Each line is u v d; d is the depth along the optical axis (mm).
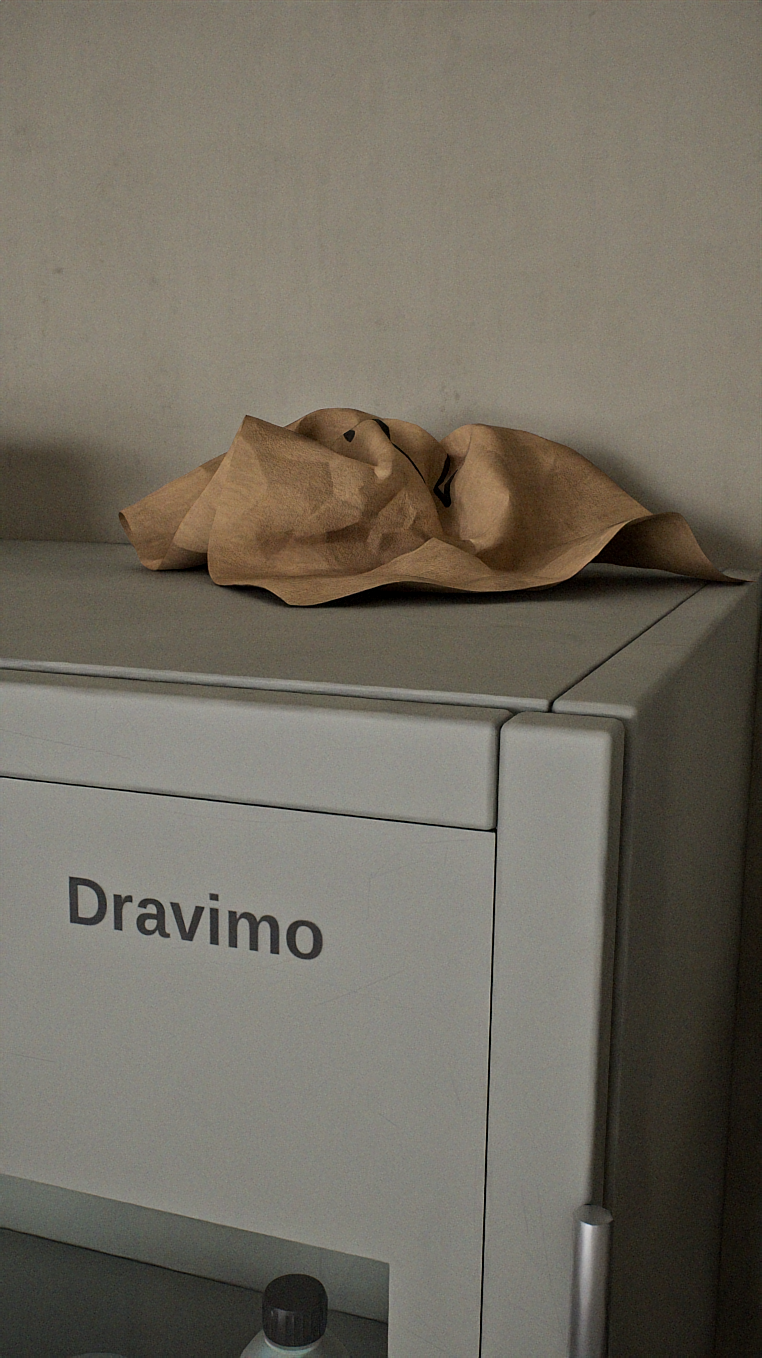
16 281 746
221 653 318
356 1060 269
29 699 282
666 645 346
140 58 701
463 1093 262
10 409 760
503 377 659
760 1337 687
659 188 621
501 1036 256
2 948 296
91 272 729
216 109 690
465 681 282
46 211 733
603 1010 253
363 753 258
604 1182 273
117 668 295
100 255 726
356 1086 270
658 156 619
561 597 472
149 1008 284
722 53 603
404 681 281
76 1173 298
